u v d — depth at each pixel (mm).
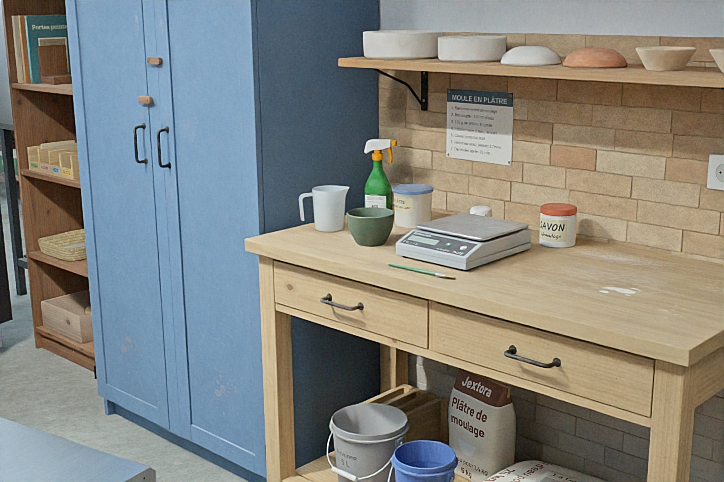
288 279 2540
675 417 1827
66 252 3954
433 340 2227
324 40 2762
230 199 2775
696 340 1794
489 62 2463
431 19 2789
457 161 2805
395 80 2734
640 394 1870
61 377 3915
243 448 2962
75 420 3512
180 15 2777
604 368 1916
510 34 2597
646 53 2130
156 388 3236
